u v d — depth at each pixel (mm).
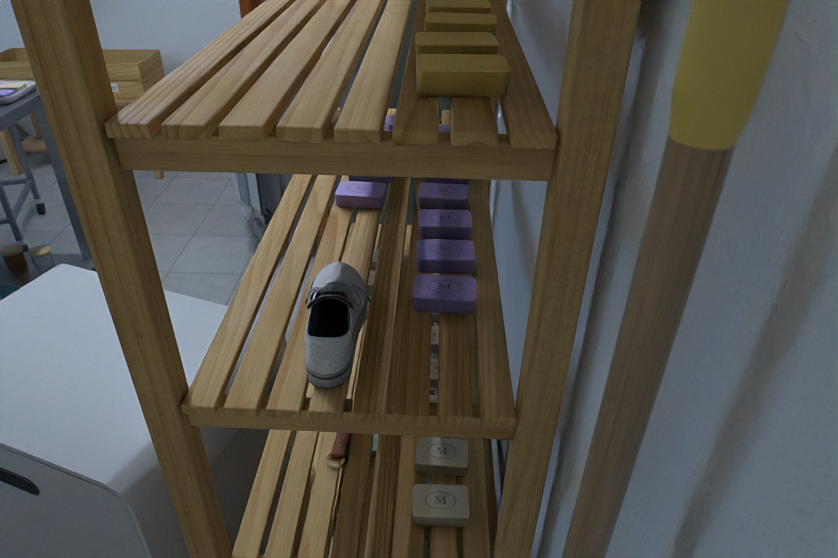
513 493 644
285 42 663
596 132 426
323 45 658
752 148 273
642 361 266
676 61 364
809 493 224
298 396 612
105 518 822
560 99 442
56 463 793
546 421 584
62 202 3326
